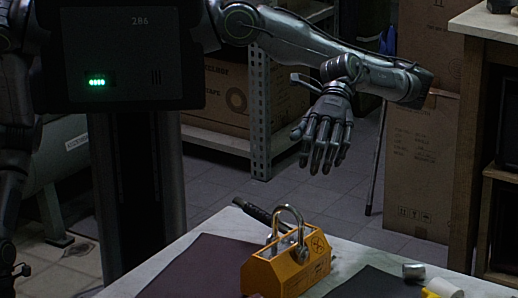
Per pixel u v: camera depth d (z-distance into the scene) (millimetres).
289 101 4396
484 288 1994
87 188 4015
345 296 1924
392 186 3812
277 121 4341
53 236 3593
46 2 2181
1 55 2282
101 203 2645
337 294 1929
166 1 2249
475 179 3384
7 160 2546
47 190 3529
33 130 2556
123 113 2544
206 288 1914
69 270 3471
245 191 4097
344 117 2024
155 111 2367
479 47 3152
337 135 1992
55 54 2237
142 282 1917
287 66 4307
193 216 3879
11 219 2530
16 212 2551
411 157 3727
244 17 2320
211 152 4399
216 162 4314
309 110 2038
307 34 2380
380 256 2073
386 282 1984
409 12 3548
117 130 2560
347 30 4440
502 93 3241
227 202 4001
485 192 3392
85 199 3933
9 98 2439
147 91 2331
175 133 2614
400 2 3546
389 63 2429
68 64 2254
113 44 2260
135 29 2258
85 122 3626
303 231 1879
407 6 3541
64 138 3533
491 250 3517
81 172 4090
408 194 3799
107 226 2676
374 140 4645
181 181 2689
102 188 2624
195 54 2322
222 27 2318
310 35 2385
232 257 2022
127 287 1897
